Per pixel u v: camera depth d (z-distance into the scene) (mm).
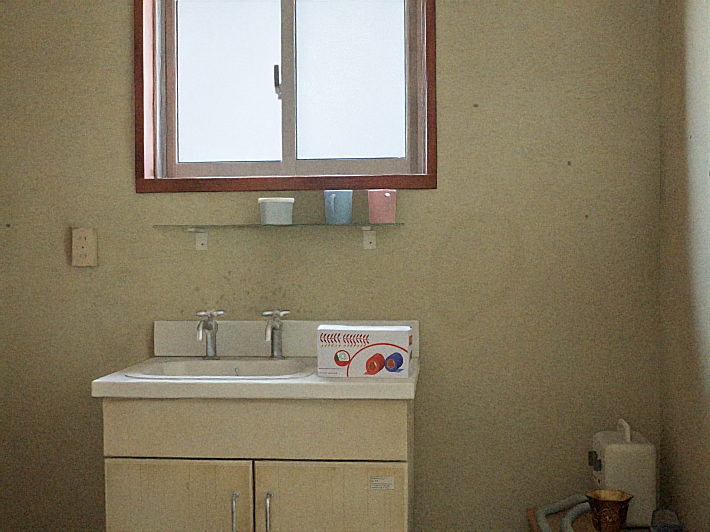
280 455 1934
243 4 2461
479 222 2319
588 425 2306
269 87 2460
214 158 2477
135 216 2394
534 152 2304
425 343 2337
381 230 2340
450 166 2322
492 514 2331
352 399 1918
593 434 2306
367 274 2346
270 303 2368
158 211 2388
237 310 2376
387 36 2401
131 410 1959
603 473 2080
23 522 2437
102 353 2409
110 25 2389
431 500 2344
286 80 2415
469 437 2332
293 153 2418
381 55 2403
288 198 2265
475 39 2310
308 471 1929
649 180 2281
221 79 2471
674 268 2143
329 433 1924
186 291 2386
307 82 2421
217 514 1947
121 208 2396
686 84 2022
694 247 1971
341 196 2250
